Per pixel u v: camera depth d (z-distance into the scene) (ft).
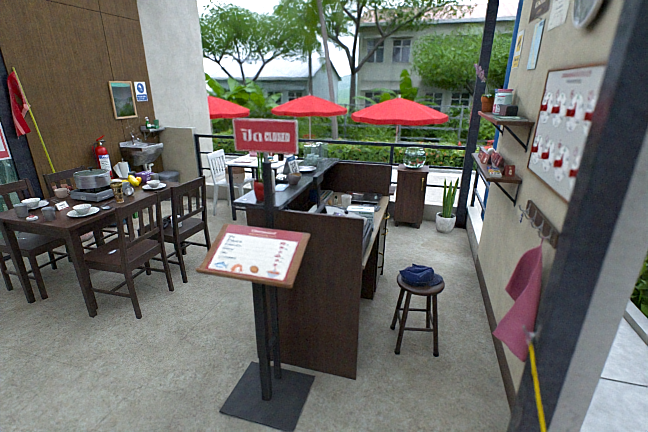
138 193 9.969
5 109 10.825
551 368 4.007
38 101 11.800
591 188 3.276
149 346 7.652
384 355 7.414
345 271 6.014
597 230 3.383
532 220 5.903
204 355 7.401
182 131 16.780
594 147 3.225
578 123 4.537
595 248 3.443
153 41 16.415
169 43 17.415
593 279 3.547
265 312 5.670
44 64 11.860
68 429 5.803
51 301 9.234
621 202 3.246
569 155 4.709
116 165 14.694
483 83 12.182
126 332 8.083
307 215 5.853
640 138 3.040
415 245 12.533
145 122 16.378
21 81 11.248
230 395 6.384
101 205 8.966
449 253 11.940
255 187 6.076
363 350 7.553
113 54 14.368
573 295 3.658
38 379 6.787
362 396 6.434
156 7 16.375
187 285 9.989
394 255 11.789
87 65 13.338
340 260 5.968
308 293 6.398
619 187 3.209
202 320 8.503
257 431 5.778
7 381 6.739
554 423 4.609
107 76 14.209
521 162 7.133
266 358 5.922
